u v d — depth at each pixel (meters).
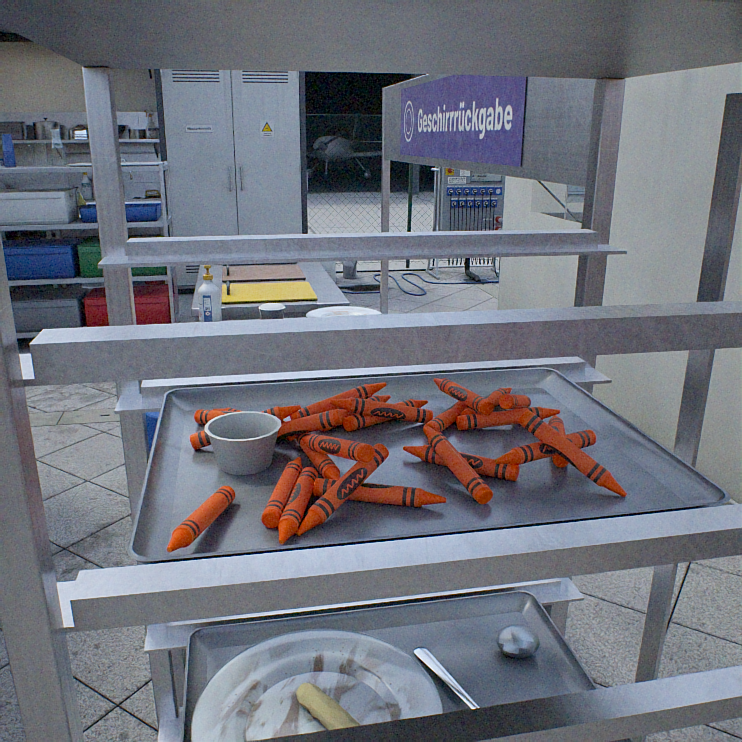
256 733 0.687
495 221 7.659
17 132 6.597
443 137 1.633
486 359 0.393
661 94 3.166
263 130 6.501
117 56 0.575
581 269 0.826
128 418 0.766
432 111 1.707
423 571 0.430
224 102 6.364
